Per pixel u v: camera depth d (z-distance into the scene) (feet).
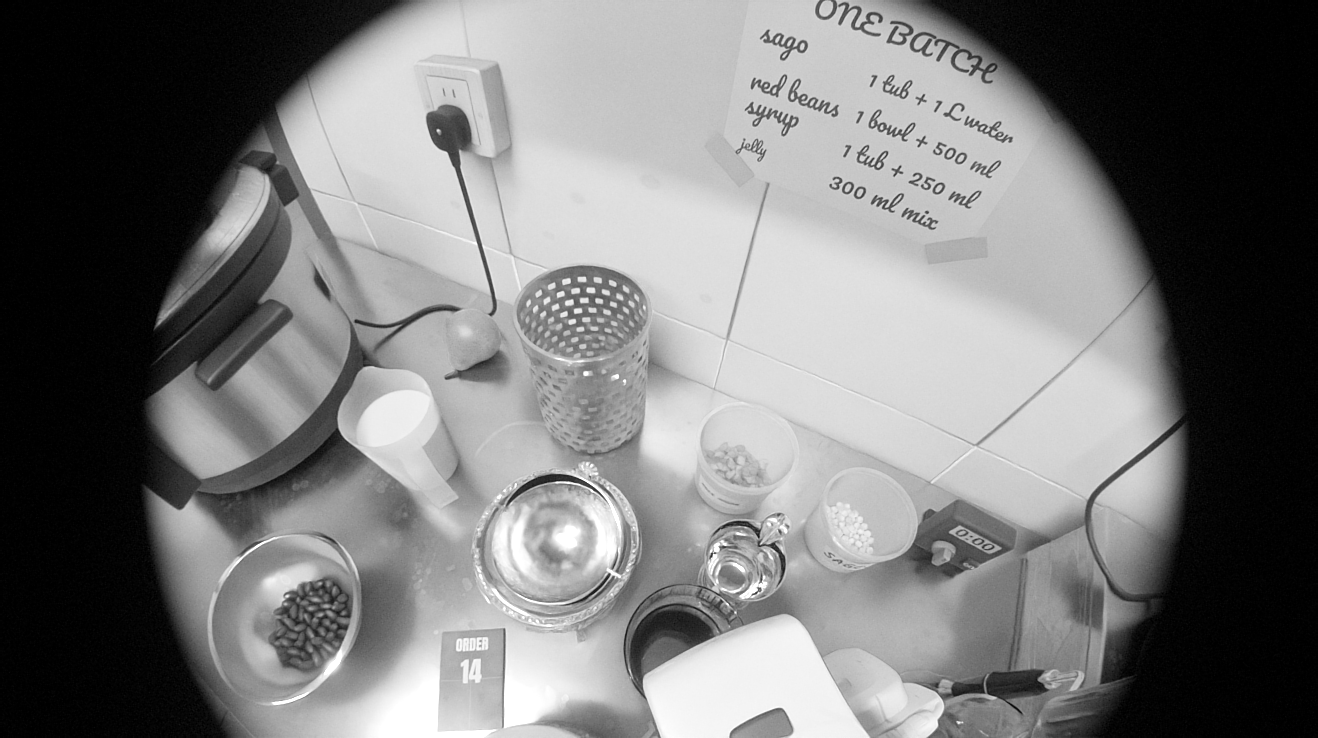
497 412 1.829
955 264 1.119
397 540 1.542
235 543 1.476
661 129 1.188
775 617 0.566
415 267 2.229
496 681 1.340
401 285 2.160
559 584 1.424
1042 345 1.162
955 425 1.538
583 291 1.569
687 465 1.767
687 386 1.958
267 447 1.443
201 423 1.206
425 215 1.910
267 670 1.222
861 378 1.576
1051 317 1.090
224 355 1.102
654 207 1.404
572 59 1.118
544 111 1.282
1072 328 1.080
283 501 1.573
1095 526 1.345
